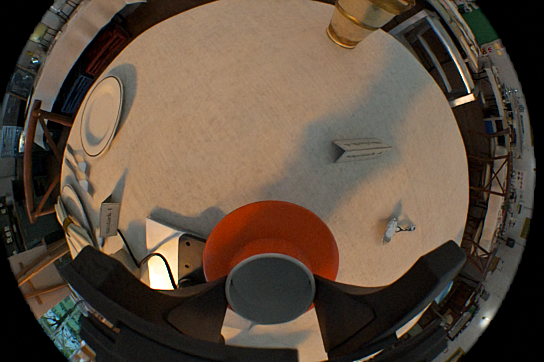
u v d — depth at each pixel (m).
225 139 0.216
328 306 0.074
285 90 0.212
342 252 0.232
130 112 0.210
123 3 0.396
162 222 0.216
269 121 0.216
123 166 0.217
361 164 0.222
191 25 0.199
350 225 0.229
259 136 0.217
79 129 0.208
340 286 0.072
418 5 0.779
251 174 0.221
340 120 0.217
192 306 0.055
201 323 0.058
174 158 0.217
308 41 0.206
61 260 0.759
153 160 0.217
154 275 0.220
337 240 0.230
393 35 0.417
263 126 0.216
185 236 0.204
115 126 0.196
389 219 0.230
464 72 0.205
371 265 0.236
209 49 0.205
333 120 0.217
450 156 0.223
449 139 0.220
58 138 0.881
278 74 0.210
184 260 0.207
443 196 0.230
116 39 0.819
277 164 0.220
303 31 0.204
